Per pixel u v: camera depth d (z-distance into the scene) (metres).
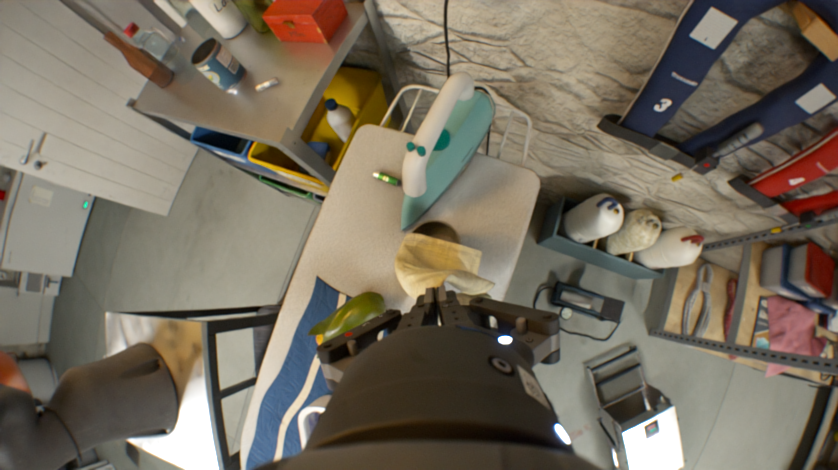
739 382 0.957
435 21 0.543
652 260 0.925
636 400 1.073
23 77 0.555
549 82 0.593
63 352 1.740
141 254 1.697
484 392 0.055
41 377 1.516
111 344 0.528
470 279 0.258
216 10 0.498
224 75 0.493
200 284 1.550
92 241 1.869
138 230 1.748
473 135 0.460
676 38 0.289
